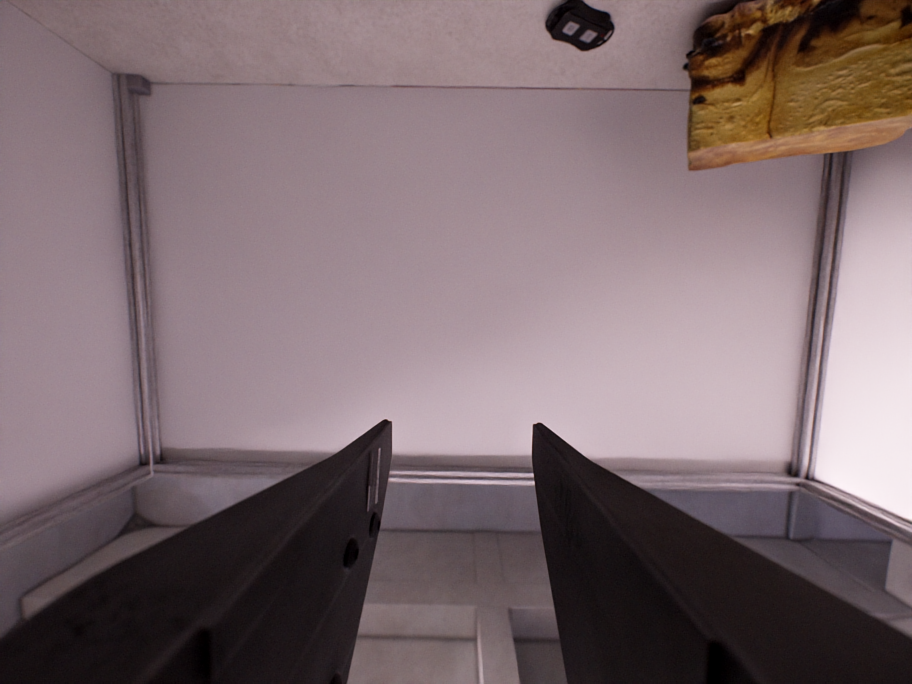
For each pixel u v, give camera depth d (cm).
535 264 50.8
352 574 7.1
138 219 49.3
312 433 53.6
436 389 52.7
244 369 52.7
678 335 51.6
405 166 49.7
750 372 52.0
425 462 53.8
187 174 50.1
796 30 31.2
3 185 36.3
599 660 5.6
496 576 312.6
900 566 293.7
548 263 50.8
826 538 379.1
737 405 52.5
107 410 47.4
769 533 378.7
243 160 49.8
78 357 43.7
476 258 50.8
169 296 51.8
